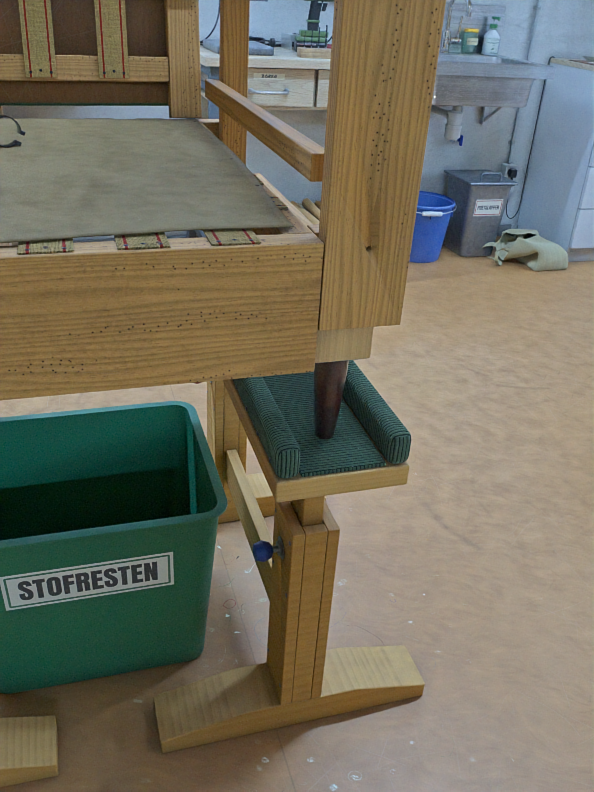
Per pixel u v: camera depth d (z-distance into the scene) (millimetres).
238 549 1579
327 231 729
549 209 3438
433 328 2656
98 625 1190
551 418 2140
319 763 1153
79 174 904
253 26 2896
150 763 1137
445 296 2938
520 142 3488
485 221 3298
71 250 671
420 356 2450
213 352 761
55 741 1127
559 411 2179
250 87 2478
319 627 1104
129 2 1226
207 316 739
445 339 2579
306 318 773
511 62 3073
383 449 888
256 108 992
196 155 1032
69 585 1121
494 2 3115
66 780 1103
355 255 751
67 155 993
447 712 1249
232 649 1343
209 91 1222
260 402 912
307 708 1199
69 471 1391
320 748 1177
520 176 3581
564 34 3276
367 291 777
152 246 692
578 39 3307
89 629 1190
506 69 2807
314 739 1190
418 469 1878
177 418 1405
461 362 2428
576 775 1155
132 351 734
